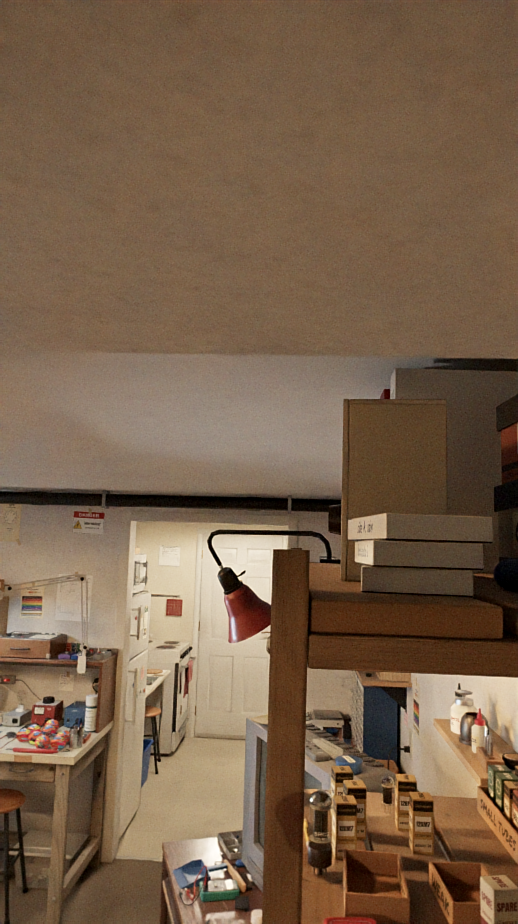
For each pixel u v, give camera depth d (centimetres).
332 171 13.5
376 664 33.8
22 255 18.0
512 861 92.2
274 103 11.5
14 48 10.4
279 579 34.6
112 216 15.7
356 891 82.2
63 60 10.6
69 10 9.6
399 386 95.0
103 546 398.8
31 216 15.8
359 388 120.8
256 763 206.0
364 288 19.6
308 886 83.6
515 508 69.9
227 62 10.6
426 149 12.7
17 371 116.6
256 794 205.0
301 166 13.4
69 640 392.6
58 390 130.4
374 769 171.3
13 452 227.4
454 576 40.7
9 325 24.0
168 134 12.5
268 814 33.1
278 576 34.6
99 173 13.9
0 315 23.0
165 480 311.5
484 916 71.2
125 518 399.4
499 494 74.9
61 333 24.8
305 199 14.7
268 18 9.7
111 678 377.0
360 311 21.5
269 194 14.5
